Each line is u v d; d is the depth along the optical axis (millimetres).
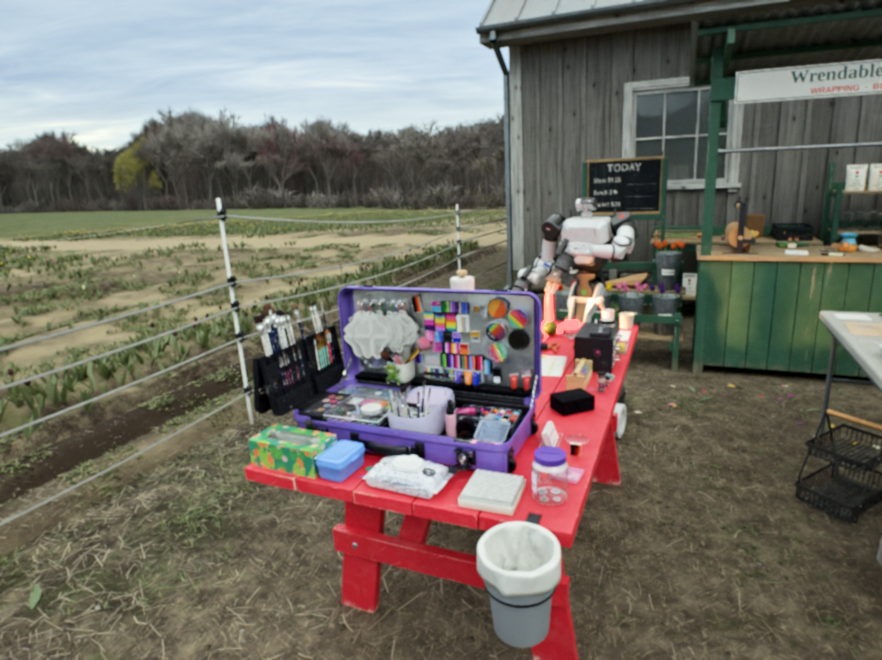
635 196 4587
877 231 4871
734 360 4063
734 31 3284
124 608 2075
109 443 3433
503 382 1804
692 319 5694
